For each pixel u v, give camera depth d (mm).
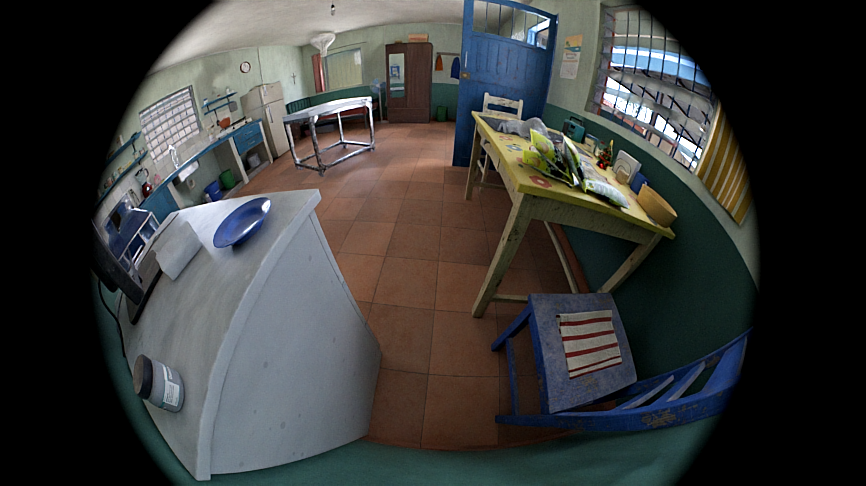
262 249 194
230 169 1860
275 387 198
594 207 407
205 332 118
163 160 789
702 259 235
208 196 1569
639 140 492
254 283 170
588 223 497
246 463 94
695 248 272
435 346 904
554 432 588
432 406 723
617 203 378
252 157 2292
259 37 1030
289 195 271
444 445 608
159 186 710
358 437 516
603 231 505
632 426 120
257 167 2383
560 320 488
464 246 1326
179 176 1000
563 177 425
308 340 299
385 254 1267
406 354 876
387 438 622
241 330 146
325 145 2912
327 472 207
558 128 1275
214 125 1463
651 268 527
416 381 796
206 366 98
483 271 1195
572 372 398
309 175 2093
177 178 982
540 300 549
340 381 423
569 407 339
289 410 217
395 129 3378
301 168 2214
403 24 2217
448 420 682
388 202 1643
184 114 1131
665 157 359
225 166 1900
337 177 1995
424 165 2155
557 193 406
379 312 1012
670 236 380
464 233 1408
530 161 443
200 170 1528
